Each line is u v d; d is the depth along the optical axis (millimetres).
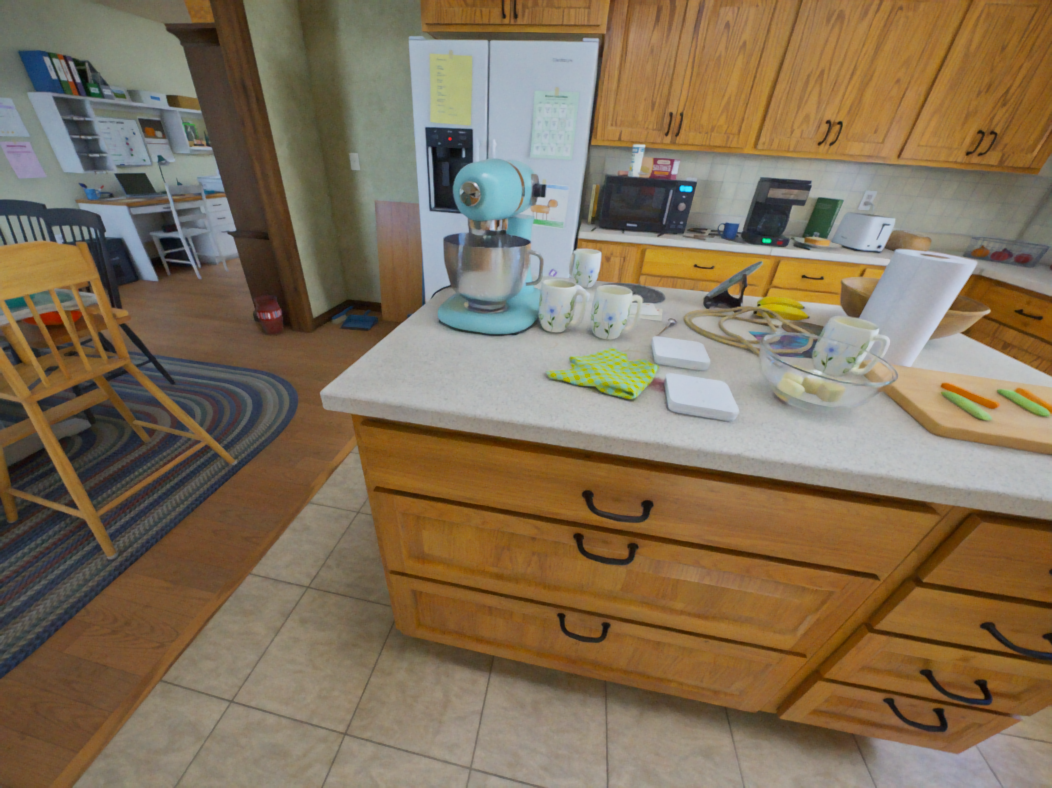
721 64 2021
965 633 663
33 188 3368
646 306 1099
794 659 788
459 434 663
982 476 532
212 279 4131
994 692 741
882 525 579
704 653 844
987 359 906
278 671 1064
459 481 697
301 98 2625
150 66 4125
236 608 1204
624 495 642
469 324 863
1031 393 687
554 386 690
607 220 2382
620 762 935
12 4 3062
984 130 1952
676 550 687
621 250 2312
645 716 1018
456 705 1019
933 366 853
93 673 1030
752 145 2186
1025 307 1803
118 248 3747
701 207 2641
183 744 918
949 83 1896
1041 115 1883
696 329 953
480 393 658
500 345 830
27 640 1083
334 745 935
